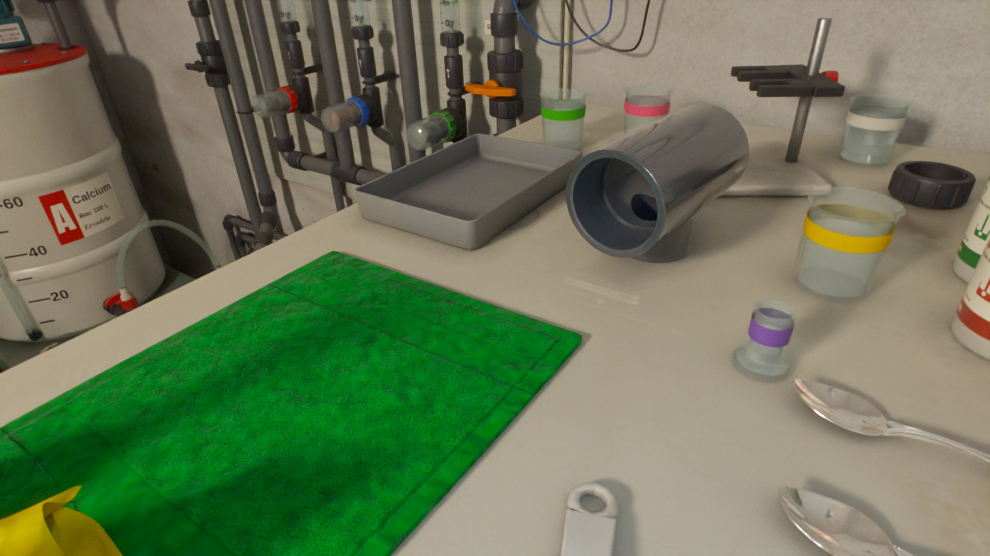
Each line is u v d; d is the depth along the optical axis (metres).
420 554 0.246
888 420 0.296
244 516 0.261
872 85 0.678
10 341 1.513
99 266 1.489
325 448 0.294
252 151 1.350
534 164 0.637
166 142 1.767
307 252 0.491
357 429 0.305
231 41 1.232
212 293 0.438
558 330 0.374
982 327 0.336
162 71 1.596
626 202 0.458
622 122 0.785
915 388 0.321
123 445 0.301
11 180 1.300
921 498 0.261
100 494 0.275
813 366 0.340
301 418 0.314
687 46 0.777
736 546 0.244
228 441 0.301
